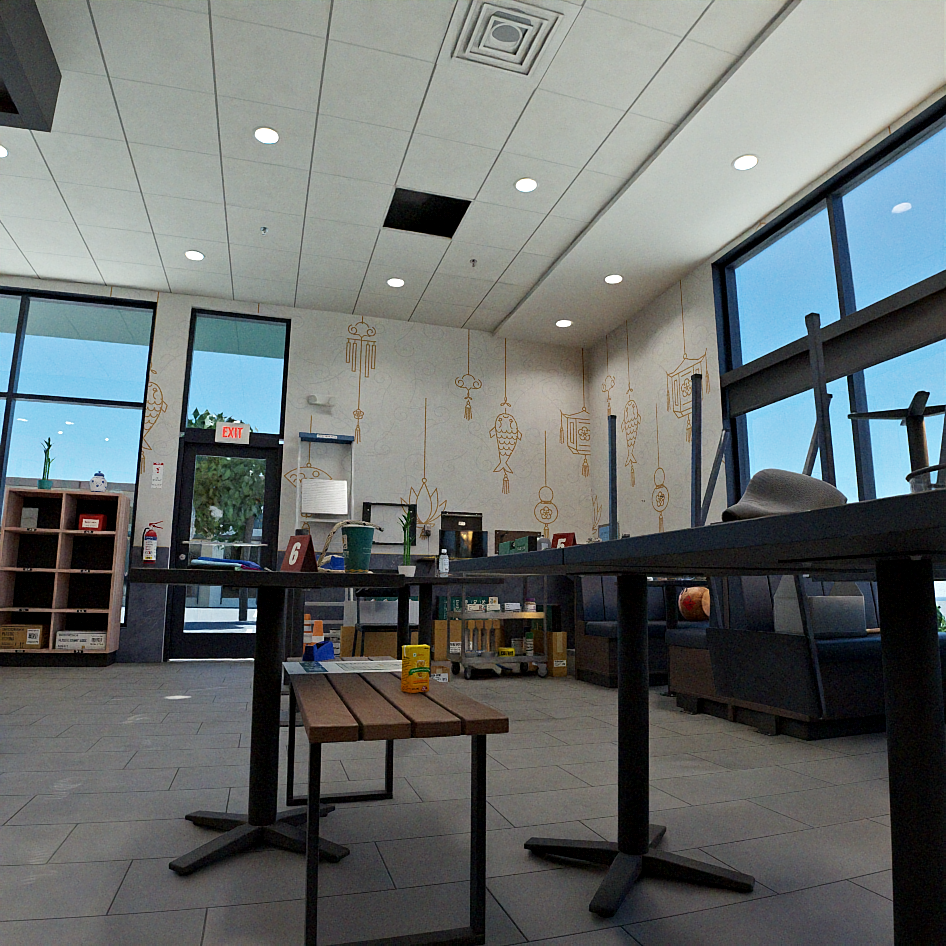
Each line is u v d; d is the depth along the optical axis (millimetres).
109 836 1702
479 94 3831
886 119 3845
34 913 1256
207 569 1460
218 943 1190
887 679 916
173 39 3385
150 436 6197
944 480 1273
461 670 5728
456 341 7317
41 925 1211
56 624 5429
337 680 1665
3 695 3834
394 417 6962
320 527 6551
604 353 7411
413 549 6801
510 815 1965
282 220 5191
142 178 4606
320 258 5805
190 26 3305
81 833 1711
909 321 3797
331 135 4193
